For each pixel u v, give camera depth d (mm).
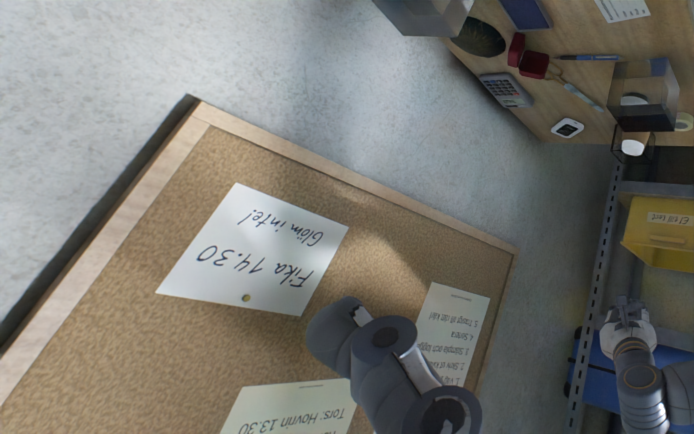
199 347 448
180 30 441
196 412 445
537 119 1026
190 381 441
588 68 771
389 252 676
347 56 619
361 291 629
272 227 513
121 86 401
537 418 1145
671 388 495
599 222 1580
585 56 729
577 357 1132
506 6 643
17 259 345
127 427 397
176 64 438
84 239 379
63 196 368
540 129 1078
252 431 494
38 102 355
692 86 754
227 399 471
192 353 442
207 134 454
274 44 526
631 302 729
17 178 345
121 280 393
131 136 407
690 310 1490
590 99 877
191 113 438
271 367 513
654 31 639
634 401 484
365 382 111
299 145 555
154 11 423
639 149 809
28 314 347
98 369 379
